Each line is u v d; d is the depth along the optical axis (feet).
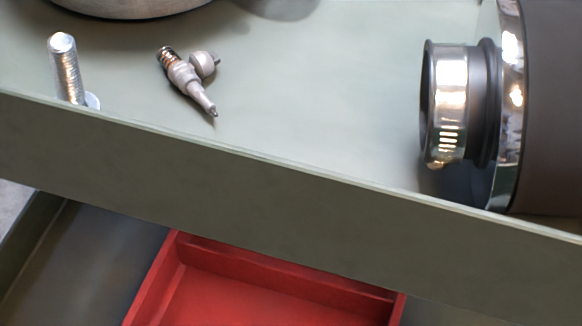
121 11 1.407
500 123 1.043
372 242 1.131
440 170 1.296
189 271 2.478
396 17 1.524
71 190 1.262
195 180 1.153
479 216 1.035
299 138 1.328
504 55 1.044
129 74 1.408
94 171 1.209
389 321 2.263
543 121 1.037
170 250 2.396
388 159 1.307
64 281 2.456
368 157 1.308
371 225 1.107
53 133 1.176
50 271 2.476
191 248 2.417
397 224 1.090
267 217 1.162
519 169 1.068
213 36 1.475
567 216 1.152
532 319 1.145
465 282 1.132
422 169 1.296
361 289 2.458
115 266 2.496
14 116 1.176
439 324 2.406
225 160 1.104
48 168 1.240
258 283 2.440
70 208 2.627
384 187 1.057
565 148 1.044
